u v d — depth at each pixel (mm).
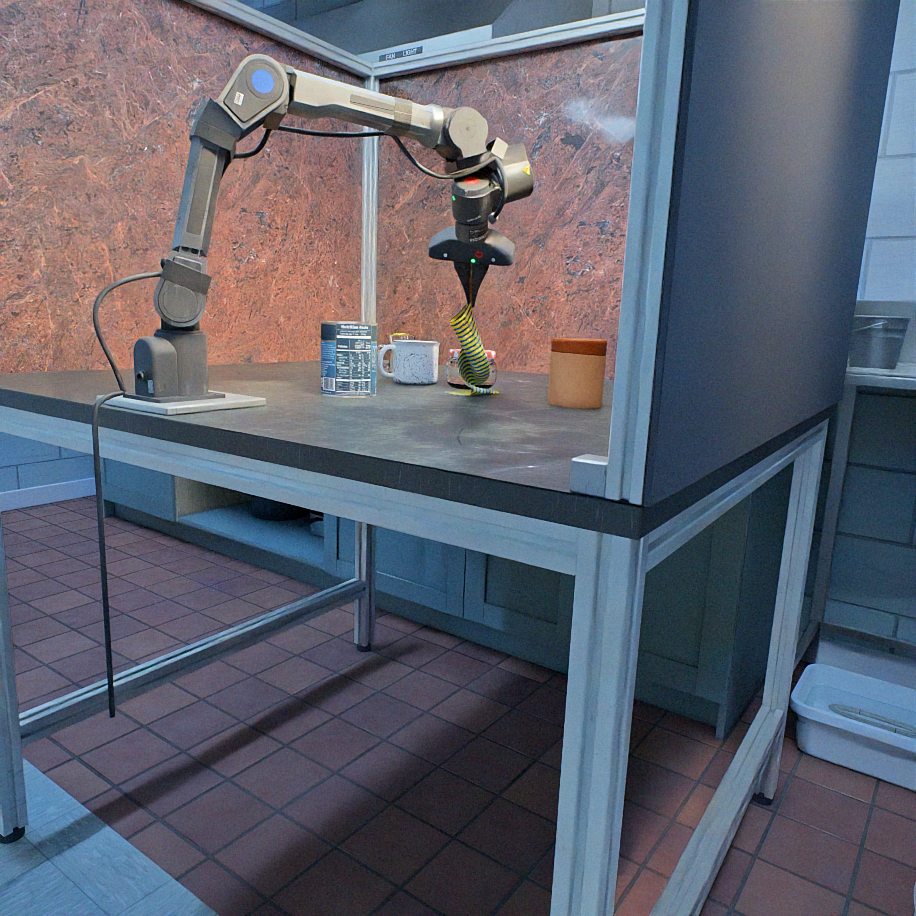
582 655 588
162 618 2301
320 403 1030
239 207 1604
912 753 1562
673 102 478
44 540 2995
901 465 1973
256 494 787
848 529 2071
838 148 953
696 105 485
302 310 1800
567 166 1614
